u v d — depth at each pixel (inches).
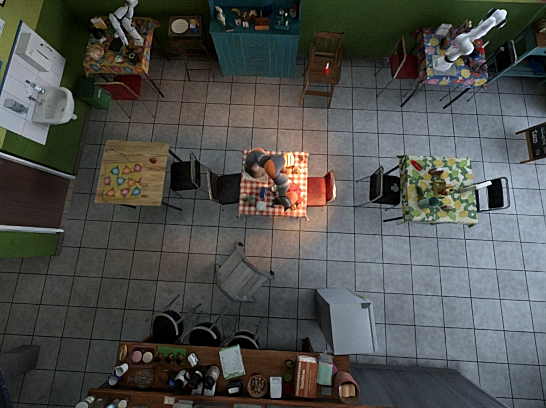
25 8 112.20
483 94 154.31
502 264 133.89
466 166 114.39
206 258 135.61
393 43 145.69
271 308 130.26
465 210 110.32
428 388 105.16
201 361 97.72
